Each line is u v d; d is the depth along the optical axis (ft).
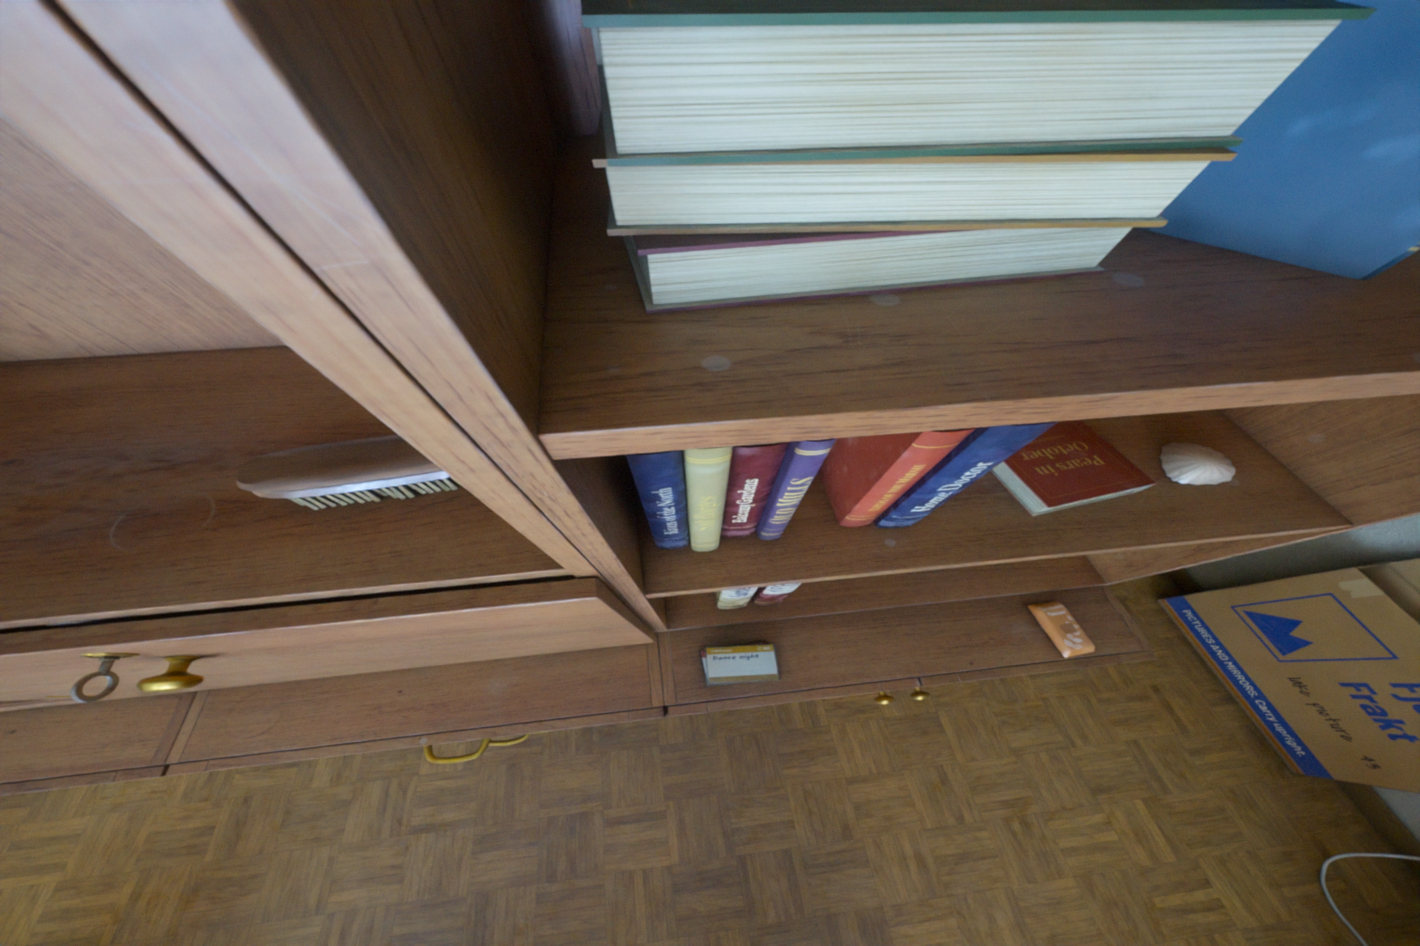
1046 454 1.599
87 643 0.922
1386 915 3.346
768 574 1.414
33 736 2.055
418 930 3.252
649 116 0.406
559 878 3.425
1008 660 2.291
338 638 1.133
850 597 2.420
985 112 0.432
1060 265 0.639
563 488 0.571
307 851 3.504
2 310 1.208
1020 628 2.388
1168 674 4.332
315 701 2.151
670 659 2.279
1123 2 0.387
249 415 1.241
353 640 1.189
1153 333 0.574
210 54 0.172
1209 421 1.824
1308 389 0.548
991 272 0.630
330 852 3.502
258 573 0.969
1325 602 3.502
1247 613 4.004
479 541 1.019
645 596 1.391
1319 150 0.583
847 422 0.504
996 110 0.431
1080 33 0.383
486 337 0.363
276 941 3.212
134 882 3.389
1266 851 3.557
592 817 3.645
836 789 3.770
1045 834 3.607
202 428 1.212
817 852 3.529
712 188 0.484
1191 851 3.553
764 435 0.512
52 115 0.183
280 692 2.172
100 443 1.178
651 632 2.152
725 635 2.352
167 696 2.158
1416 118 0.528
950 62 0.392
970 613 2.433
